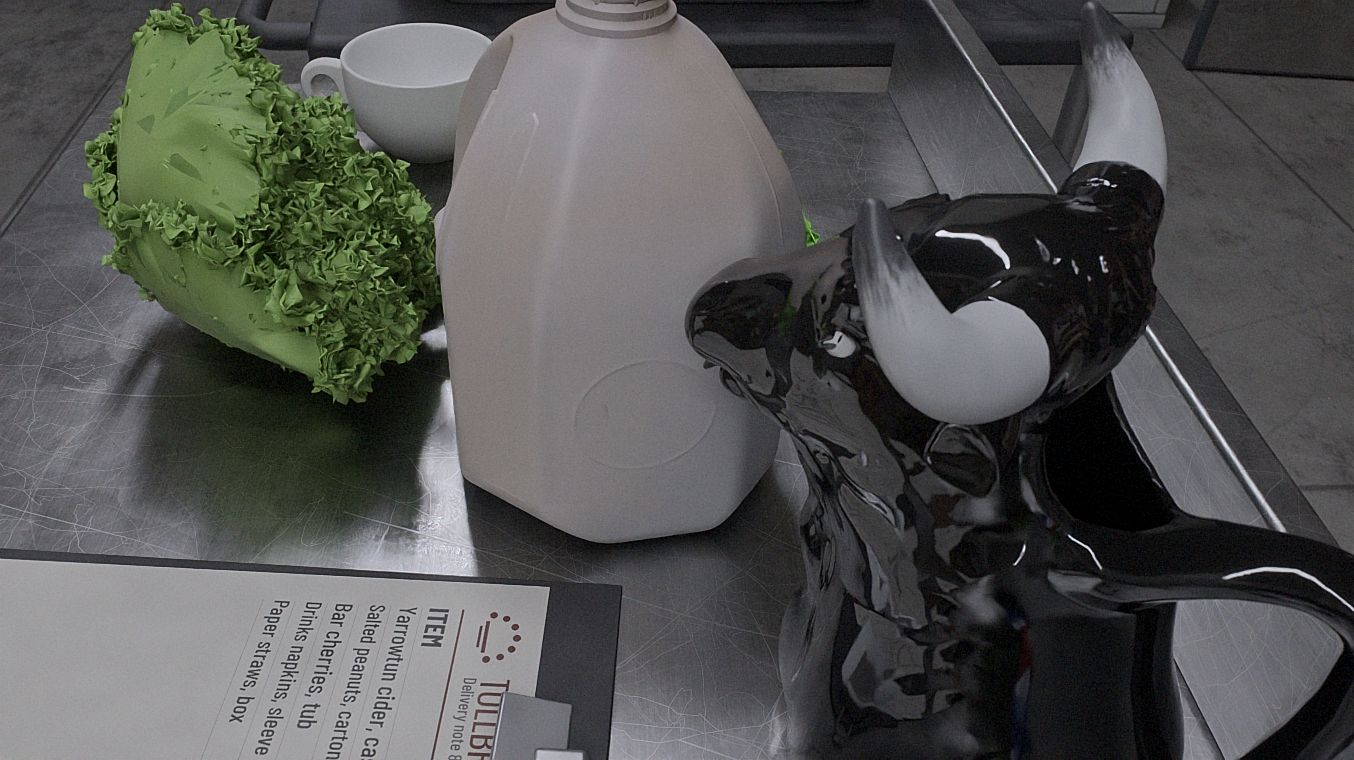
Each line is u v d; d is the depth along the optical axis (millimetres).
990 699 324
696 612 482
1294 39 3125
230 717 426
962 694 325
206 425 557
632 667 458
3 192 2358
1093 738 328
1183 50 3323
